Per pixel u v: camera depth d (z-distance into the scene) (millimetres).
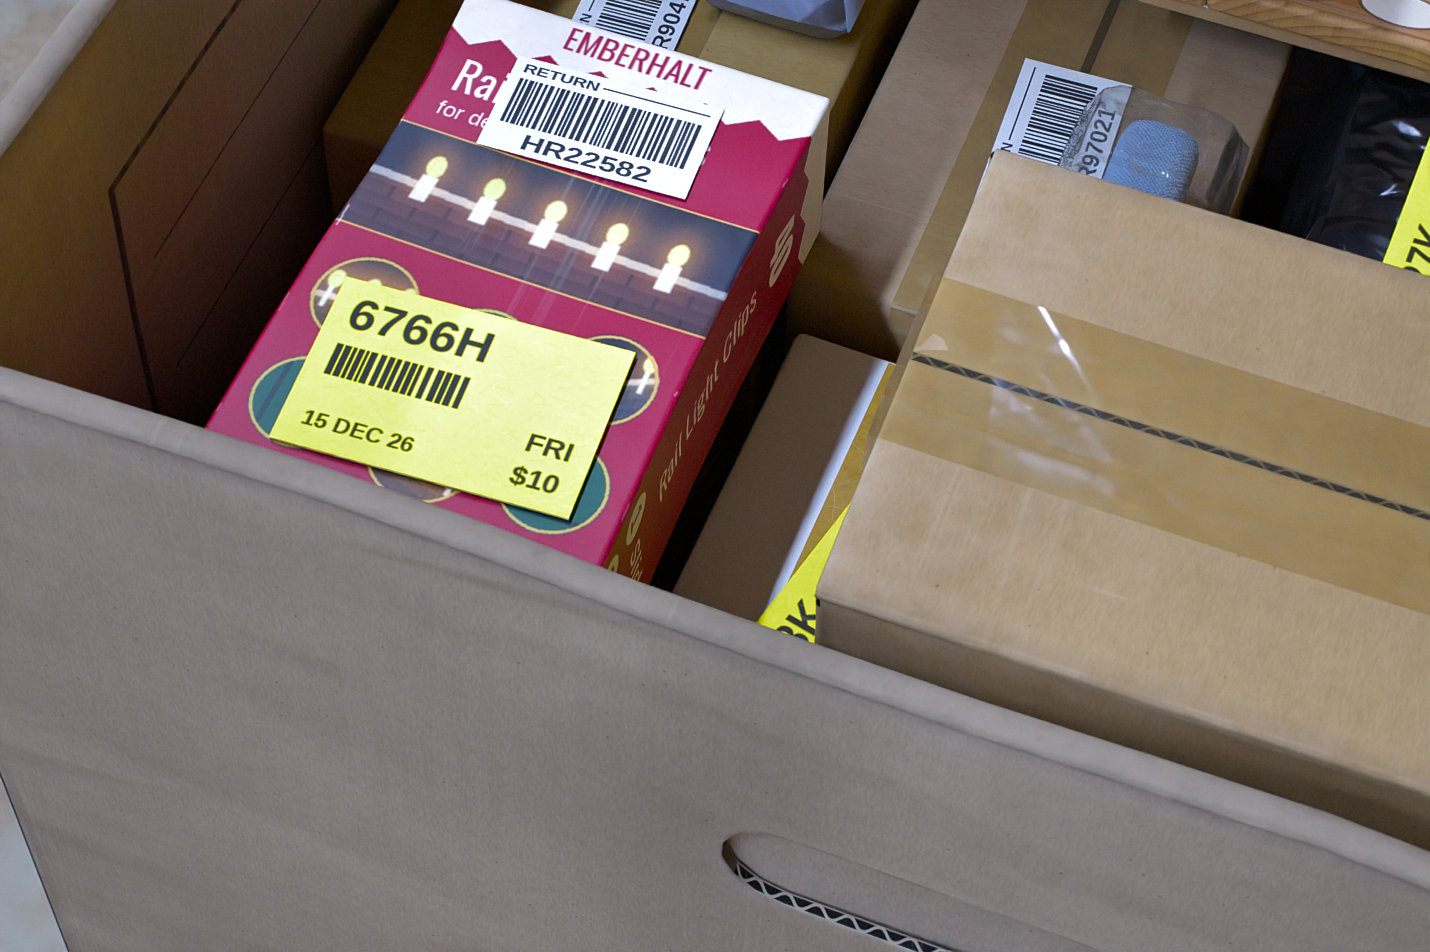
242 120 779
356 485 601
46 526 650
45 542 657
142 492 623
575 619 601
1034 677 597
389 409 689
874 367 783
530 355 699
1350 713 589
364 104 817
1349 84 889
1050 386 633
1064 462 622
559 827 672
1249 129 821
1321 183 810
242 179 793
